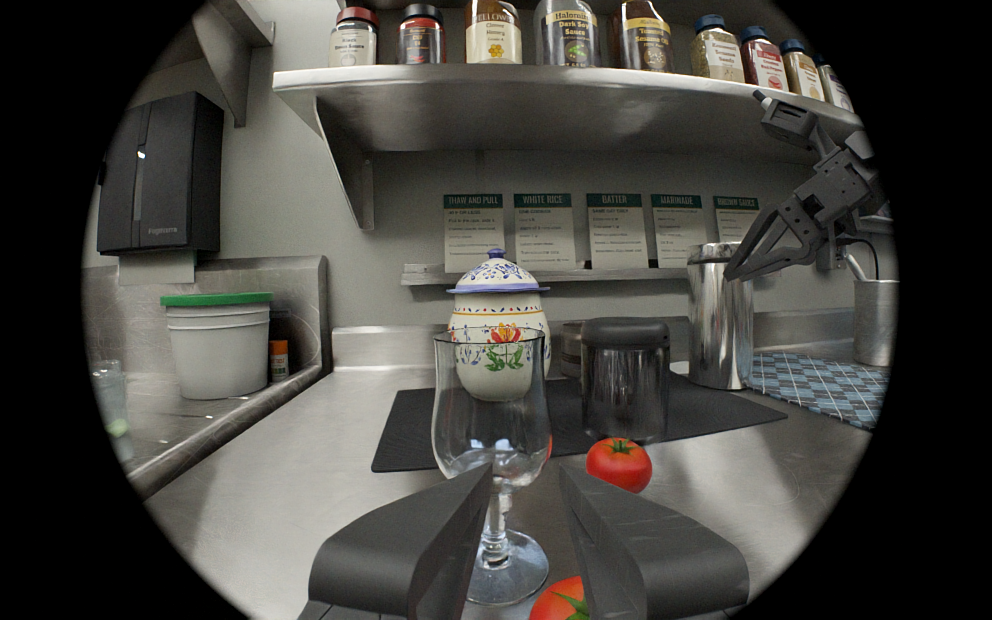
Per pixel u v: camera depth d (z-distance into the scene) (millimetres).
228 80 708
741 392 556
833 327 876
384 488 326
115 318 731
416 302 834
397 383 689
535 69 537
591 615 81
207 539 230
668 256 840
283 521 268
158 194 677
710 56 627
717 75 627
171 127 674
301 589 197
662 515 74
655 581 52
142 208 675
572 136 757
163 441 395
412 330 806
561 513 284
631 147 821
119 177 668
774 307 893
